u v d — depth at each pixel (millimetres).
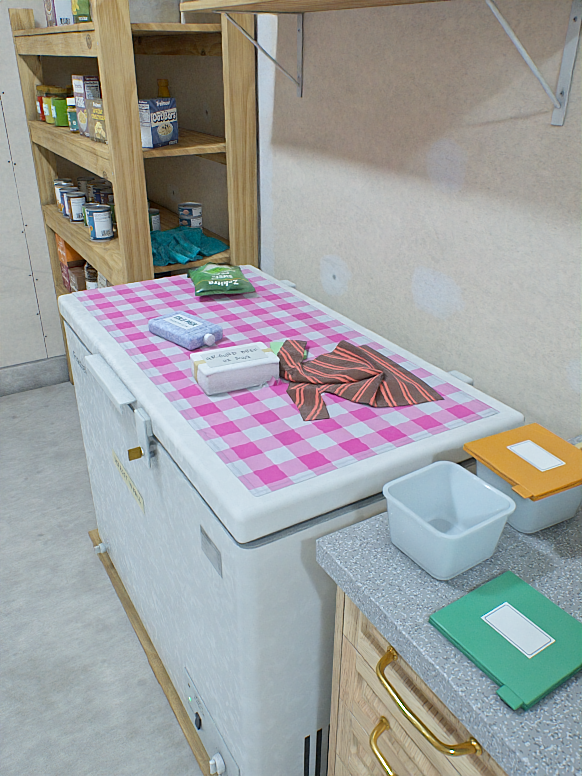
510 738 648
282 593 1062
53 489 2536
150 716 1673
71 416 3040
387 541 907
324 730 1294
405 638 764
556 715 670
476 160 1312
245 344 1365
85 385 1757
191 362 1319
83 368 1723
